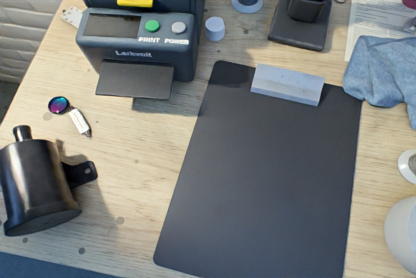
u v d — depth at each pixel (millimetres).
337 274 355
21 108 434
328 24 492
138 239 371
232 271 356
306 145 413
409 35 485
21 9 879
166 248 365
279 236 370
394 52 433
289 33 465
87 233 373
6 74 1382
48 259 362
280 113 430
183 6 376
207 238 369
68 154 410
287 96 434
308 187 392
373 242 371
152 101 439
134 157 409
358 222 379
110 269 358
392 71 438
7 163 328
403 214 348
